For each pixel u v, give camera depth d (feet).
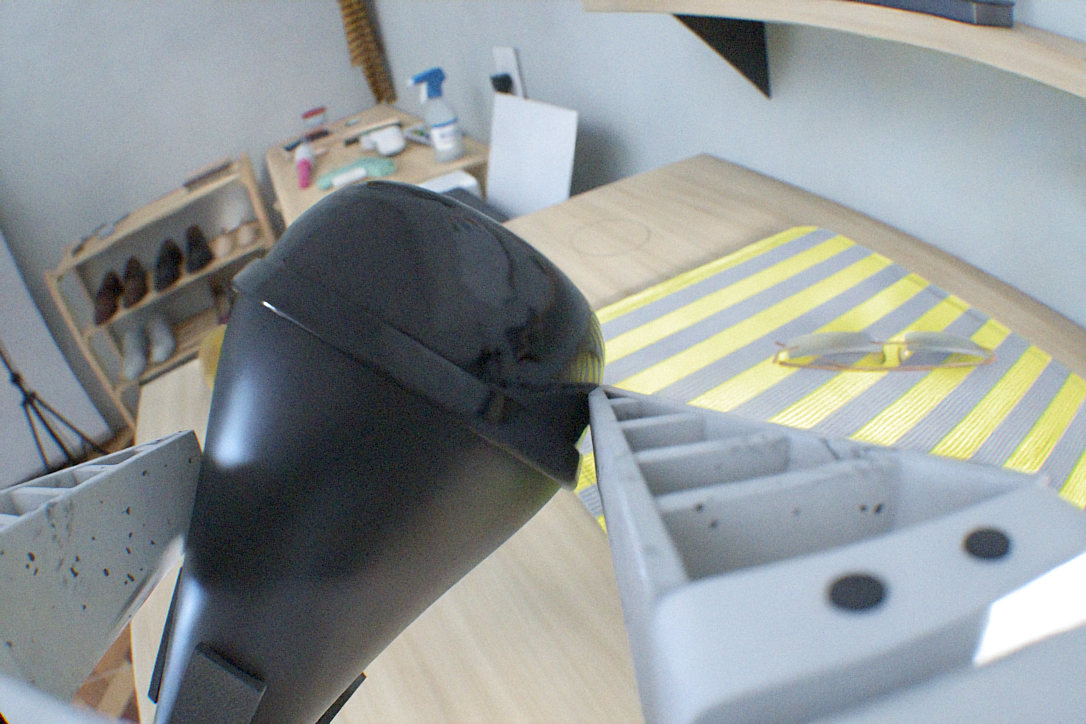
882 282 1.194
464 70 3.706
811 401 0.958
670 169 1.934
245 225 5.626
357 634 0.297
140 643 0.740
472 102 3.838
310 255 0.288
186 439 0.349
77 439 5.572
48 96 4.114
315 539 0.272
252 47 5.215
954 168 1.162
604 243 1.570
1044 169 0.913
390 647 0.734
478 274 0.289
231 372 0.290
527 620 0.747
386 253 0.281
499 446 0.280
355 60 5.277
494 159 3.010
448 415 0.266
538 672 0.679
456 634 0.742
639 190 1.824
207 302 6.290
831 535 0.176
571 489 0.350
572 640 0.711
